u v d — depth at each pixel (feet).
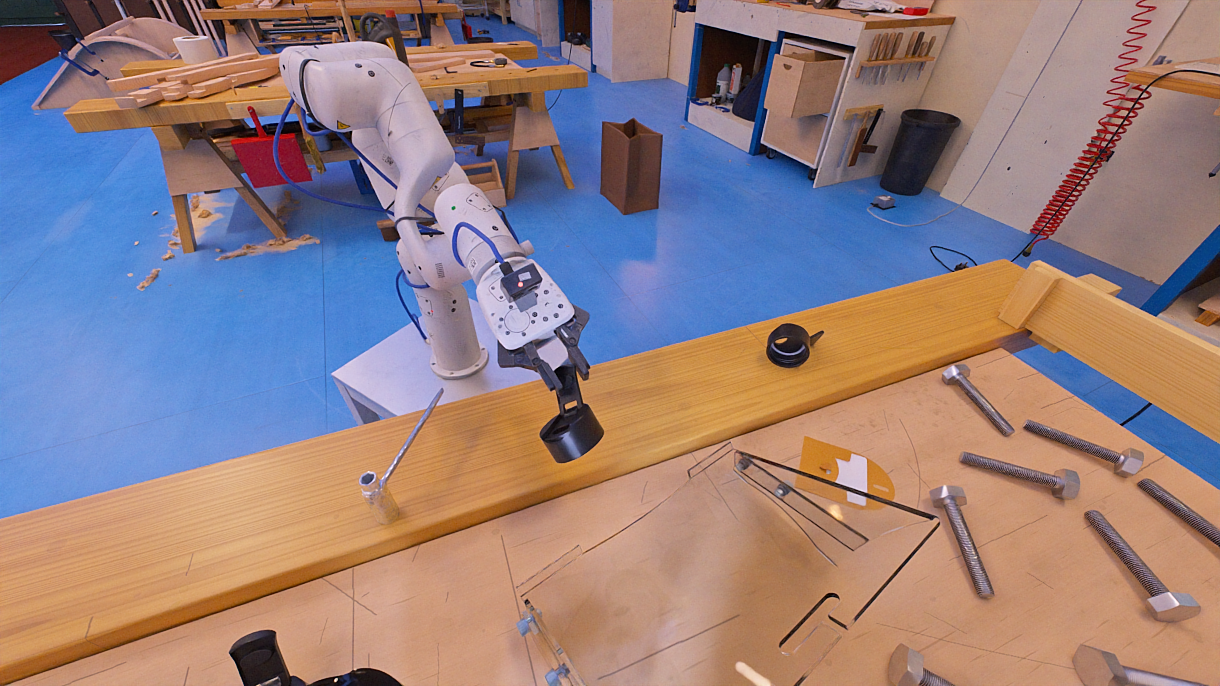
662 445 2.196
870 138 9.820
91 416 4.993
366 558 1.856
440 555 1.886
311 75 2.029
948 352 2.737
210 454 4.663
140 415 5.016
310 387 5.370
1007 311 2.941
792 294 6.975
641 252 7.818
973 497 2.132
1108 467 2.270
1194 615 1.708
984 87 8.734
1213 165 6.564
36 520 1.861
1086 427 2.457
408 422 2.269
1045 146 8.071
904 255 7.914
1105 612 1.773
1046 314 2.805
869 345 2.771
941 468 2.247
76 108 5.997
